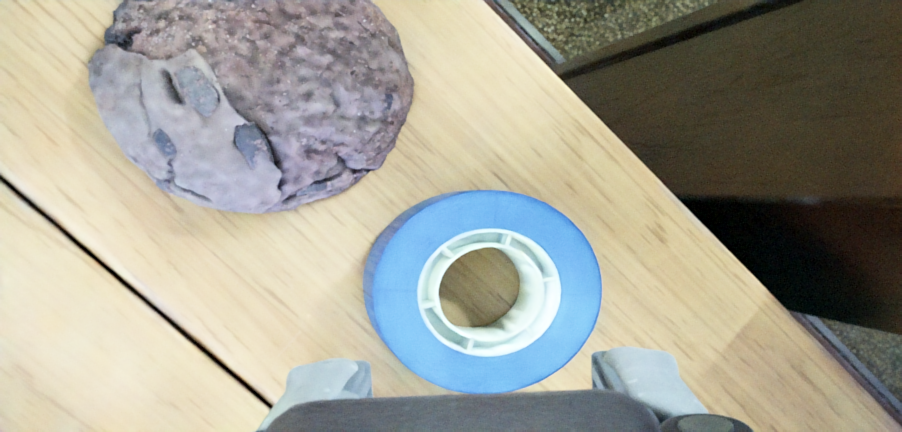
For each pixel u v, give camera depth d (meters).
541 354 0.230
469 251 0.244
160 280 0.227
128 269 0.225
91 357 0.224
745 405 0.264
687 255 0.258
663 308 0.257
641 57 0.712
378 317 0.220
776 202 0.306
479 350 0.230
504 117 0.245
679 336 0.259
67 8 0.220
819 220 0.292
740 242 0.361
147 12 0.209
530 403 0.053
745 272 0.263
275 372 0.234
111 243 0.224
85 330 0.224
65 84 0.220
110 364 0.225
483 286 0.246
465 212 0.224
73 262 0.222
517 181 0.246
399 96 0.224
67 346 0.223
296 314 0.235
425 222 0.222
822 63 0.394
